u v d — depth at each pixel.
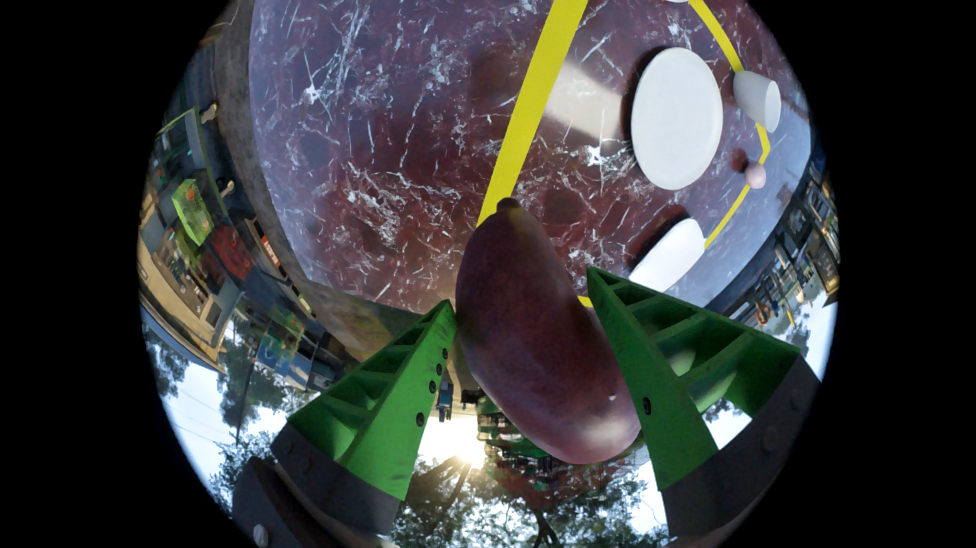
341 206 0.312
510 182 0.283
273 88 0.124
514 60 0.166
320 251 0.402
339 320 3.096
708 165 0.182
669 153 0.203
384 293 0.511
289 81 0.131
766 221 0.204
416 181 0.284
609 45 0.131
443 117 0.219
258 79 0.095
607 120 0.202
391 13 0.112
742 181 0.179
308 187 0.275
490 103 0.206
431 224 0.343
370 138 0.231
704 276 0.417
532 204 0.308
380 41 0.137
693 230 0.284
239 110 0.478
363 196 0.300
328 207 0.311
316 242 0.379
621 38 0.119
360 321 2.961
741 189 0.192
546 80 0.180
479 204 0.312
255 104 0.124
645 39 0.107
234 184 0.930
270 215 1.366
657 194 0.265
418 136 0.235
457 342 3.156
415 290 0.489
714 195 0.231
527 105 0.205
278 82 0.122
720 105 0.106
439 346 0.072
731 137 0.137
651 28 0.091
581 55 0.150
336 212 0.321
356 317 2.864
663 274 0.402
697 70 0.095
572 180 0.273
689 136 0.172
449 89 0.193
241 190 1.051
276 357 3.400
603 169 0.253
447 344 0.079
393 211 0.323
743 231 0.265
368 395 0.053
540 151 0.247
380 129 0.223
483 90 0.195
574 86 0.180
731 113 0.108
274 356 3.389
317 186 0.276
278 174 0.242
